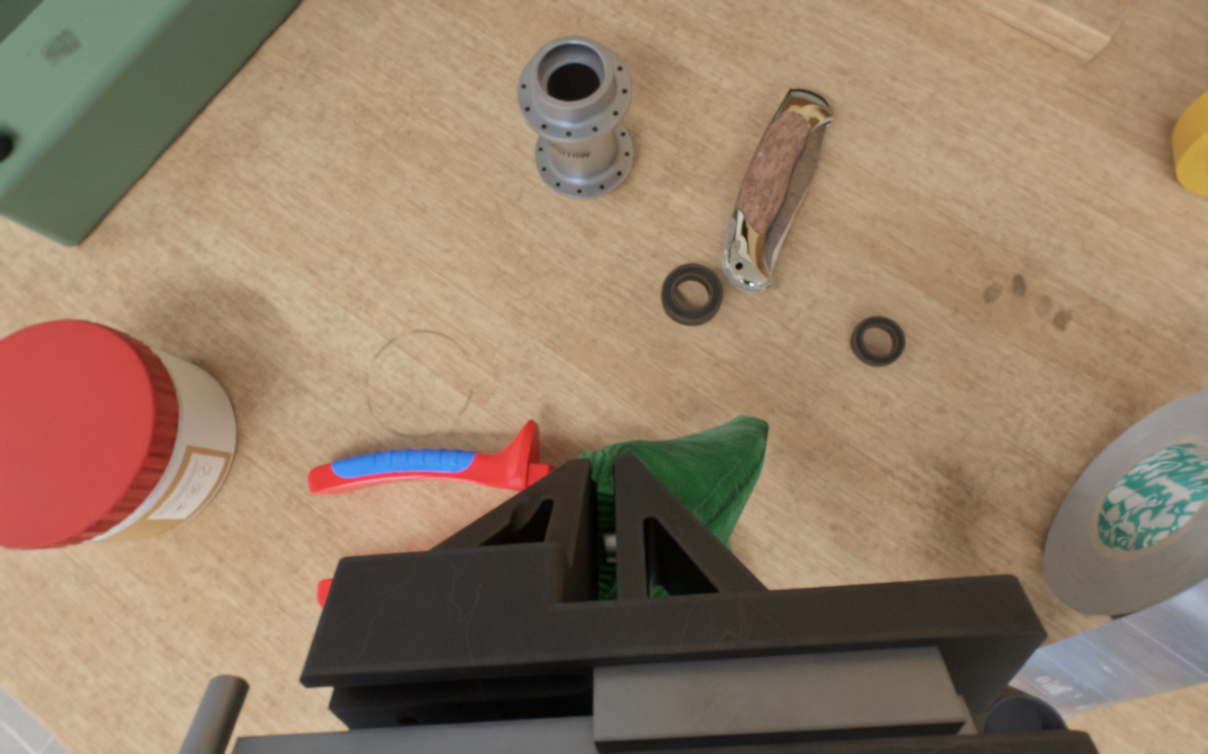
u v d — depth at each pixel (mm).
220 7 324
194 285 326
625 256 319
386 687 84
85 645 289
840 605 75
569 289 316
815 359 302
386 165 337
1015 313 303
